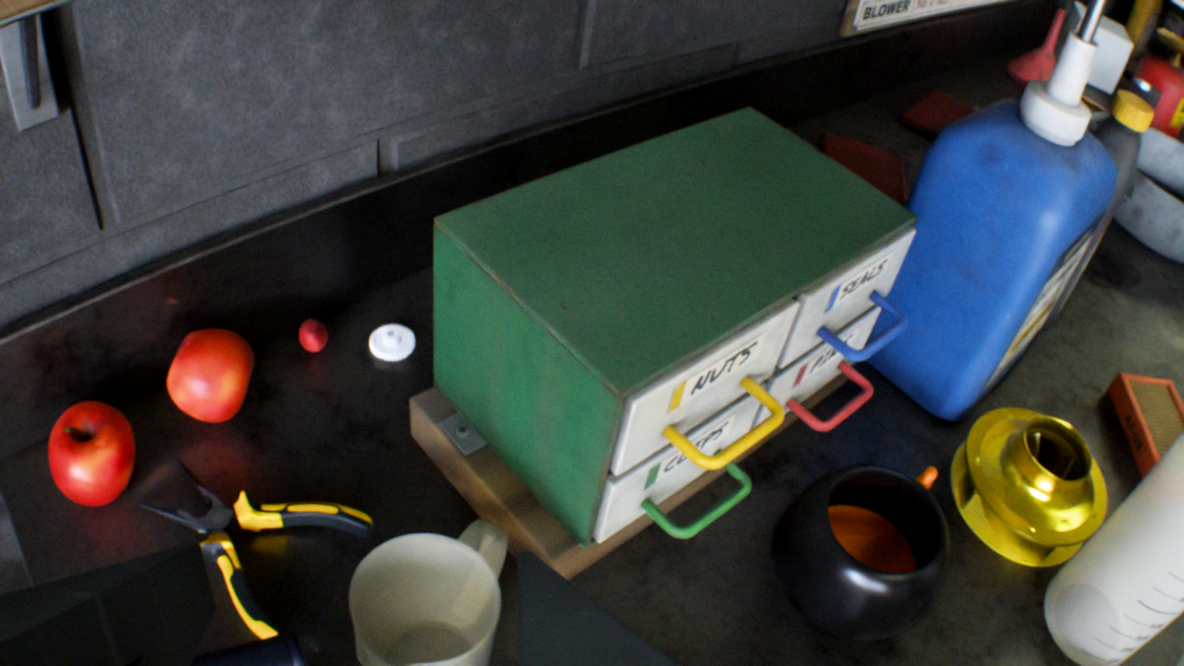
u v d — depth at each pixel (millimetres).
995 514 529
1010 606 505
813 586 466
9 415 466
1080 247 571
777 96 887
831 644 477
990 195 517
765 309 430
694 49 787
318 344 587
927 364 612
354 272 629
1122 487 596
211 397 501
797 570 476
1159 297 817
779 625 485
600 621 73
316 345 586
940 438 616
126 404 537
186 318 538
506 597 479
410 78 581
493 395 478
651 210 481
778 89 880
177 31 434
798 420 614
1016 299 532
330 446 542
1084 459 543
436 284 481
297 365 590
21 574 570
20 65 360
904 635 485
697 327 413
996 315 547
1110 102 1257
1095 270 833
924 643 481
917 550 517
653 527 530
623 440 400
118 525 466
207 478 506
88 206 457
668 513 540
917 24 1031
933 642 482
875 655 473
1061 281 593
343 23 513
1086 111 512
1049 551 519
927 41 1066
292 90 518
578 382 399
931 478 509
